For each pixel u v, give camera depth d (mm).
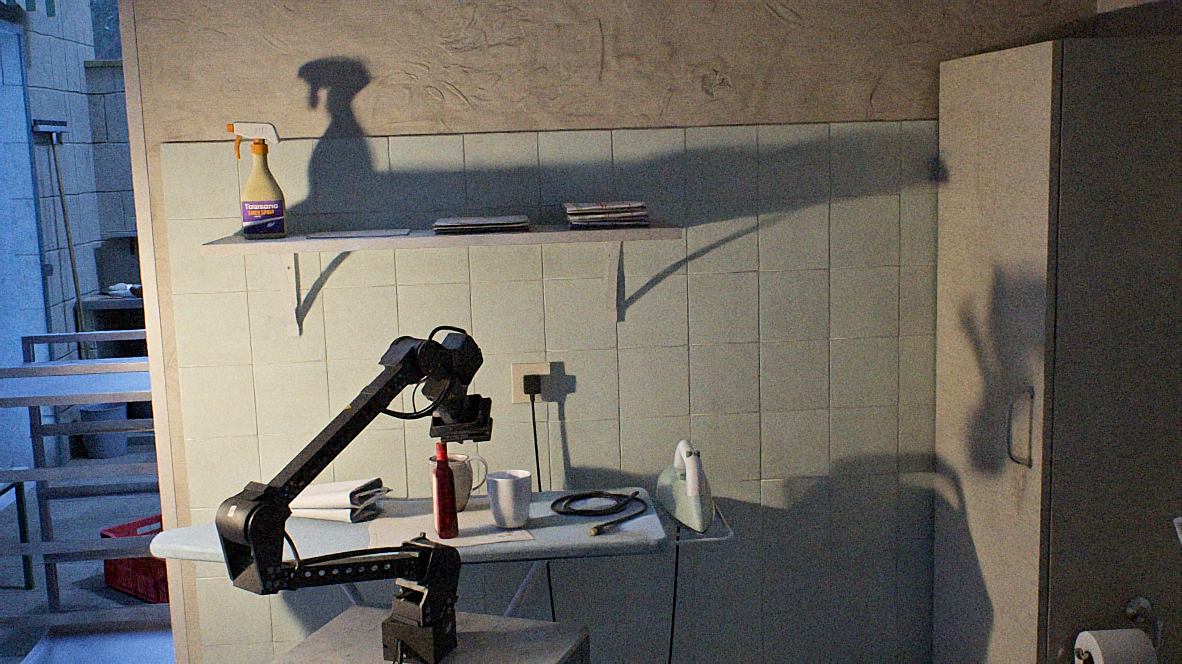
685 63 2495
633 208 2339
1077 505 2131
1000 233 2247
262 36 2426
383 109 2464
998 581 2324
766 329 2584
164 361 2506
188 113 2437
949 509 2568
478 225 2330
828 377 2610
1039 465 2123
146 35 2409
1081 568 2149
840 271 2577
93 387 2990
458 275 2518
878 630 2705
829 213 2558
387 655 2033
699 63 2498
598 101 2494
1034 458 2142
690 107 2509
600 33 2474
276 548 1753
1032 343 2131
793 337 2591
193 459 2534
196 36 2416
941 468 2606
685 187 2527
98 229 7070
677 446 2608
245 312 2497
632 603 2652
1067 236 2057
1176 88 2033
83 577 4631
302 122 2456
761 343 2588
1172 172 2054
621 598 2649
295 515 2398
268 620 2597
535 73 2476
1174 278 2082
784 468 2633
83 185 6846
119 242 7106
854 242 2570
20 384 3062
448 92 2469
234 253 2256
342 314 2513
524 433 2579
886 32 2517
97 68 6953
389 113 2466
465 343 2049
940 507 2622
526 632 2132
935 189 2566
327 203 2477
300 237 2361
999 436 2291
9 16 5900
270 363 2517
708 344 2581
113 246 7107
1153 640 2105
